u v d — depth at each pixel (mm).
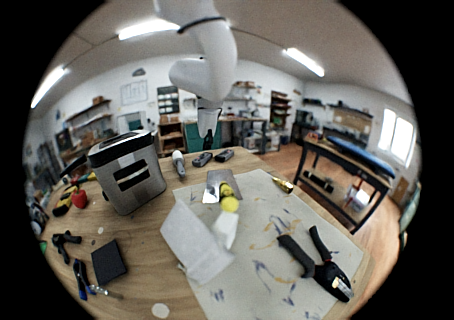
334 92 1975
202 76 156
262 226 250
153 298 89
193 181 425
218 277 148
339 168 2039
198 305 95
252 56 1829
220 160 560
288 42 987
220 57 114
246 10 489
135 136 255
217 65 123
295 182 1560
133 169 240
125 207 248
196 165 523
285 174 1950
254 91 2533
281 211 285
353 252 104
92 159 160
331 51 688
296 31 646
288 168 2139
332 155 942
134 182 264
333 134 2465
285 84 2682
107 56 699
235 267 166
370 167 554
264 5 353
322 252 141
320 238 170
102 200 286
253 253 191
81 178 351
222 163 550
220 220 175
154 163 313
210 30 79
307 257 141
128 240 189
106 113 1460
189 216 179
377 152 1117
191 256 154
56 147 918
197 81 165
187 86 183
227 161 568
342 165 827
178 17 57
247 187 389
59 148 998
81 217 184
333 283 69
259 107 2760
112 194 213
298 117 3324
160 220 263
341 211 824
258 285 128
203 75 155
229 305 97
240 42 1284
